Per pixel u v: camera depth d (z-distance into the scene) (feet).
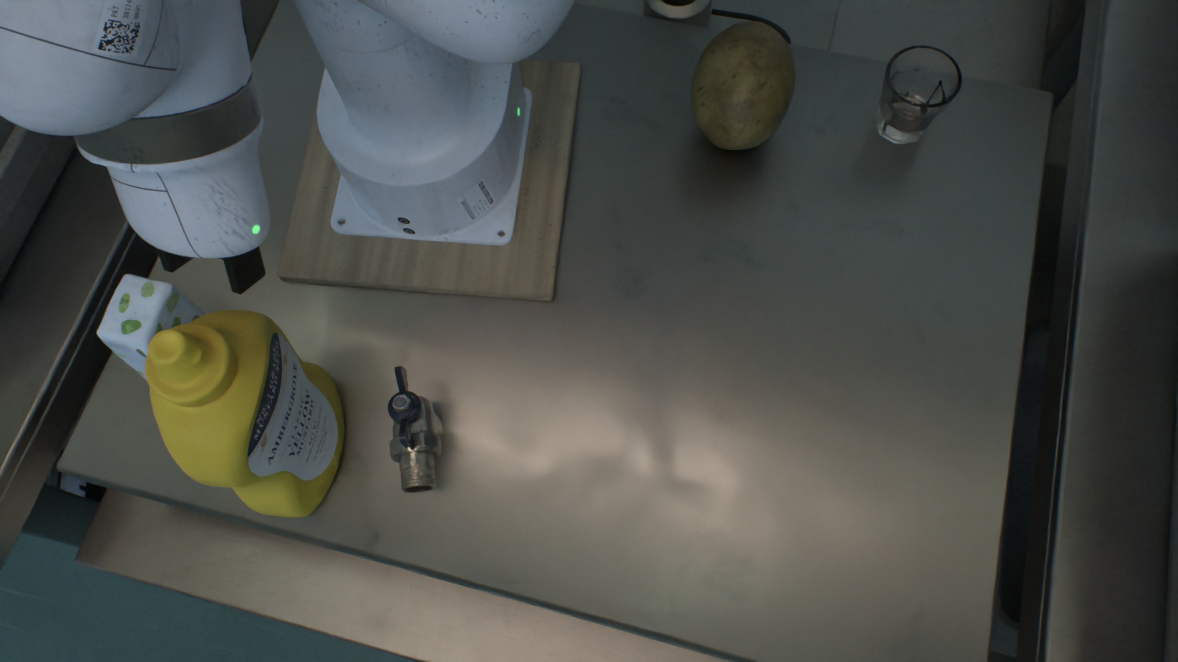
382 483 1.940
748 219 2.128
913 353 1.997
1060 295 2.140
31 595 4.655
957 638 1.787
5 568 4.709
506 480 1.932
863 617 1.807
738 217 2.131
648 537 1.878
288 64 2.335
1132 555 1.833
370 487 1.938
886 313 2.032
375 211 2.032
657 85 2.270
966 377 1.973
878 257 2.081
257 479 1.620
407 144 1.860
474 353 2.037
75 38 0.982
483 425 1.977
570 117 2.204
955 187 2.136
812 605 1.819
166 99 1.197
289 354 1.699
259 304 2.100
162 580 2.229
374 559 1.950
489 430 1.972
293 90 2.306
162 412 1.493
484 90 1.944
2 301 2.124
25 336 2.090
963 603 1.810
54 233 2.182
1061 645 1.779
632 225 2.135
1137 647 1.773
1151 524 1.853
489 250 2.086
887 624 1.801
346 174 1.936
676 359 2.013
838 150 2.184
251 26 2.494
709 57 2.060
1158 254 2.060
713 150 2.198
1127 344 1.989
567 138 2.183
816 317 2.035
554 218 2.108
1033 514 1.989
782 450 1.932
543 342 2.039
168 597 4.624
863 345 2.008
